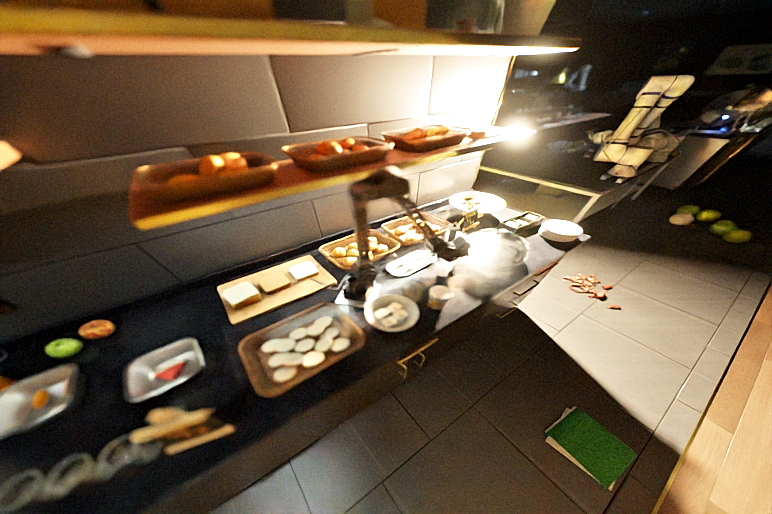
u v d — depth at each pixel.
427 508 1.019
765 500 1.009
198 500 0.757
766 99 3.151
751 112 3.218
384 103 0.902
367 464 1.139
